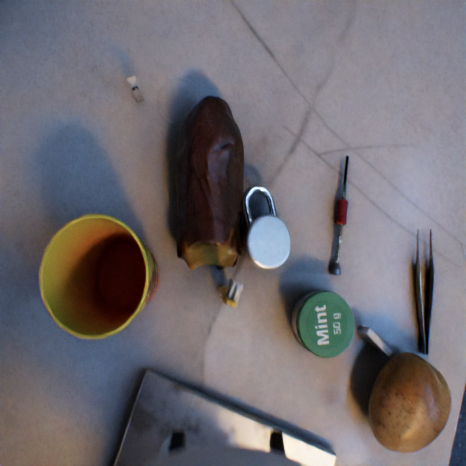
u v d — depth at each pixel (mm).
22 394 429
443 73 478
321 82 470
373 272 456
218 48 468
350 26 477
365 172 464
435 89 476
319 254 455
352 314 408
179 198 417
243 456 108
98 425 430
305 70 471
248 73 467
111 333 315
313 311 406
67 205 446
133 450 415
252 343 444
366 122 469
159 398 420
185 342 440
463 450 1391
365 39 477
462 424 1398
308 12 476
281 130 464
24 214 443
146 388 420
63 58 459
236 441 420
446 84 477
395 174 466
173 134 458
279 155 461
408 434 387
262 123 463
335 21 477
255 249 417
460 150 472
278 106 466
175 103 460
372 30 478
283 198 458
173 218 450
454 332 455
